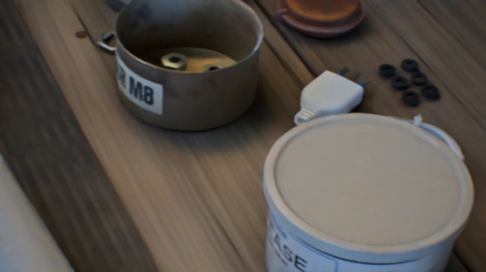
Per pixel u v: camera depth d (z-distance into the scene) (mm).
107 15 912
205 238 730
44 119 804
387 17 935
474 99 859
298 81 861
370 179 672
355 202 656
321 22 891
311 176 671
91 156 777
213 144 800
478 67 890
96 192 751
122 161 781
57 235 719
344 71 856
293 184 664
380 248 627
